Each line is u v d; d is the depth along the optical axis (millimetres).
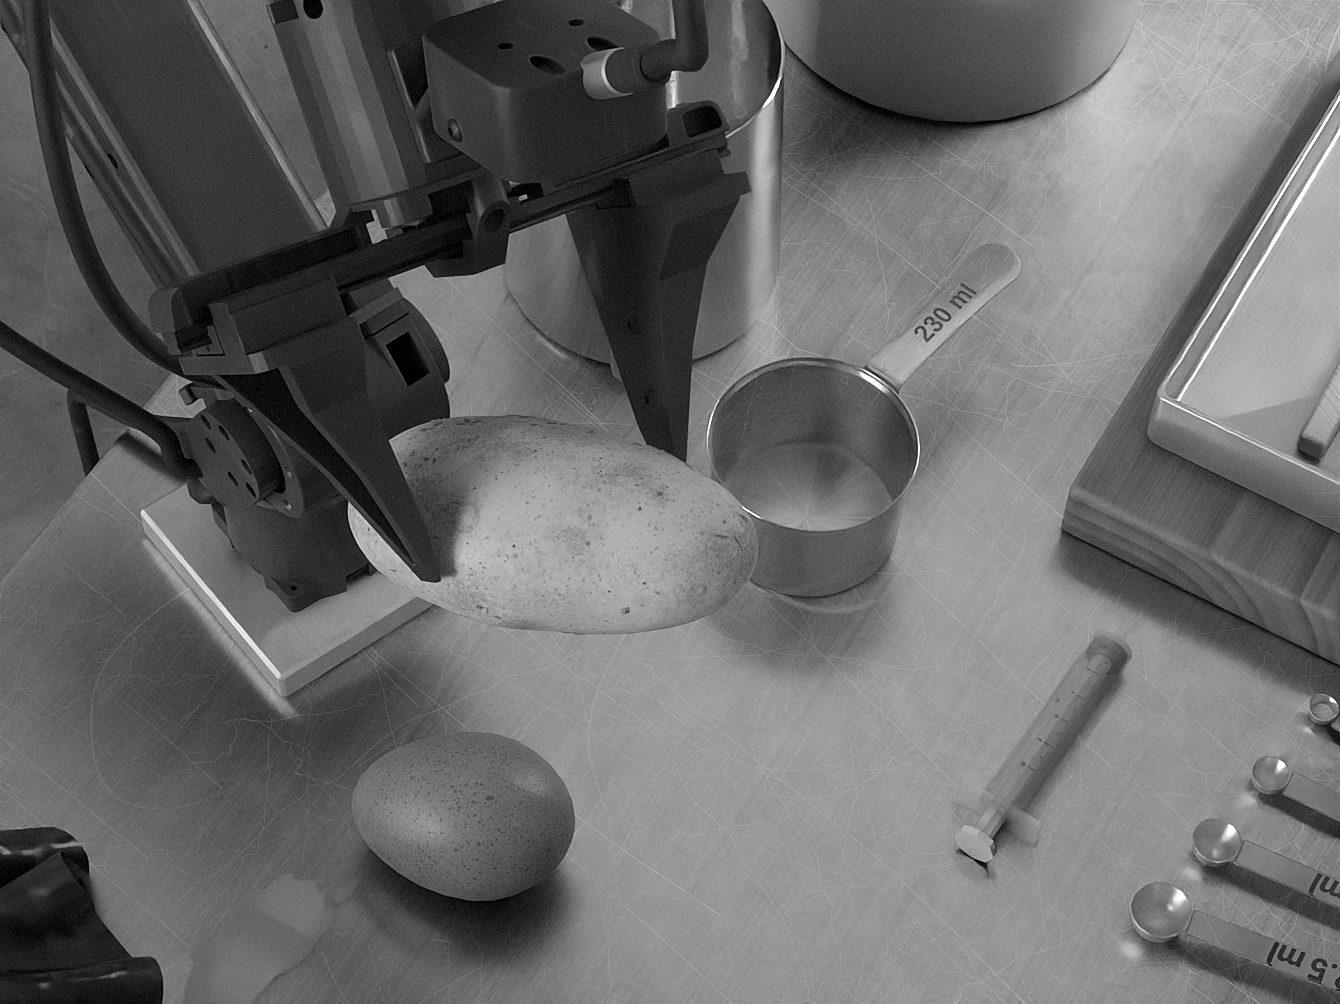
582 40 710
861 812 1109
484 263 785
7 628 1097
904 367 1141
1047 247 1242
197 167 965
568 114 702
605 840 1090
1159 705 1147
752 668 1131
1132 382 1216
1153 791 1129
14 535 2147
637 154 822
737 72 1171
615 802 1097
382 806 1034
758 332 1203
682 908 1081
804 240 1227
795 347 1202
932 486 1180
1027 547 1172
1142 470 1160
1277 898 1115
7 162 2298
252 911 1058
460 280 1196
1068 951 1094
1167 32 1306
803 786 1111
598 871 1084
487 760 1032
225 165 970
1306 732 1150
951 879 1101
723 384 1189
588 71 696
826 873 1096
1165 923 1103
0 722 1079
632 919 1077
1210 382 1180
